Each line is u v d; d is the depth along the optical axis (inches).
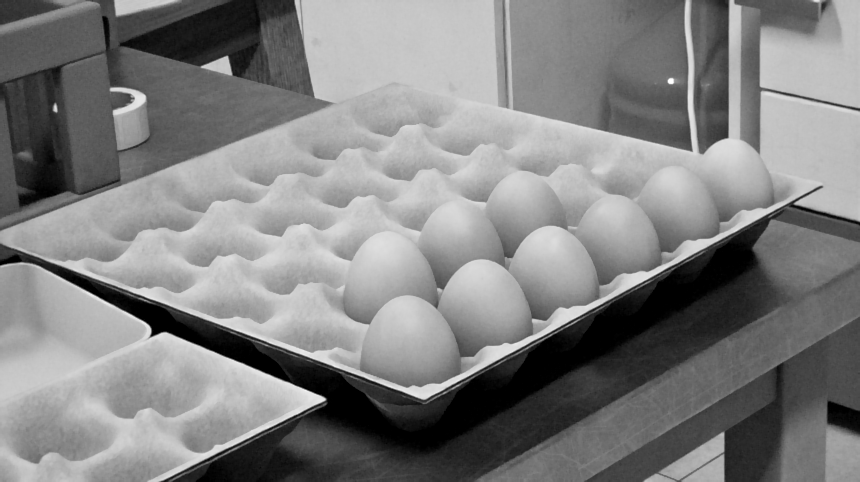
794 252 39.99
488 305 34.02
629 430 34.75
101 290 37.58
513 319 34.18
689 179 38.02
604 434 34.23
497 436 33.40
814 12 89.46
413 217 40.93
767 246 40.35
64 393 33.14
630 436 34.81
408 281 35.52
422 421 33.41
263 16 83.47
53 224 40.26
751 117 99.89
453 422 33.95
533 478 33.04
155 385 34.19
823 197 93.58
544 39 110.68
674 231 37.86
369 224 39.98
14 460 31.56
